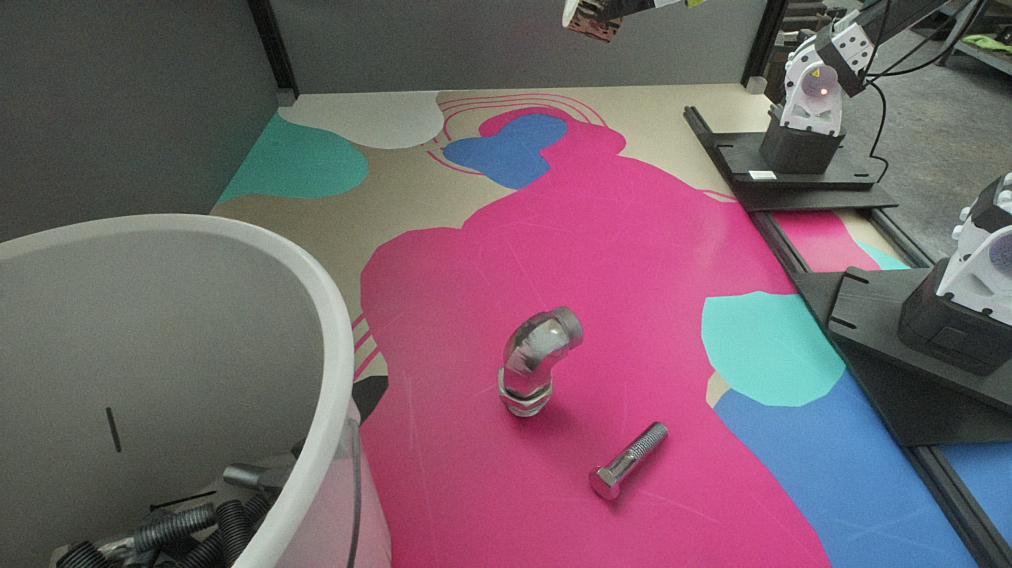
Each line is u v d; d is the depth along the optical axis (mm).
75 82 498
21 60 441
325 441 182
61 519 332
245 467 411
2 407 290
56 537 329
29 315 284
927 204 1948
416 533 405
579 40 968
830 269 631
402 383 509
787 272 621
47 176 462
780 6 920
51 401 311
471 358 532
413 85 1016
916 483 433
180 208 657
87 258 283
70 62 493
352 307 587
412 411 486
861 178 718
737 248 662
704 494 427
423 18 924
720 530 406
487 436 467
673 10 936
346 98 1002
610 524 409
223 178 764
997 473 439
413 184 775
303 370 348
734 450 456
